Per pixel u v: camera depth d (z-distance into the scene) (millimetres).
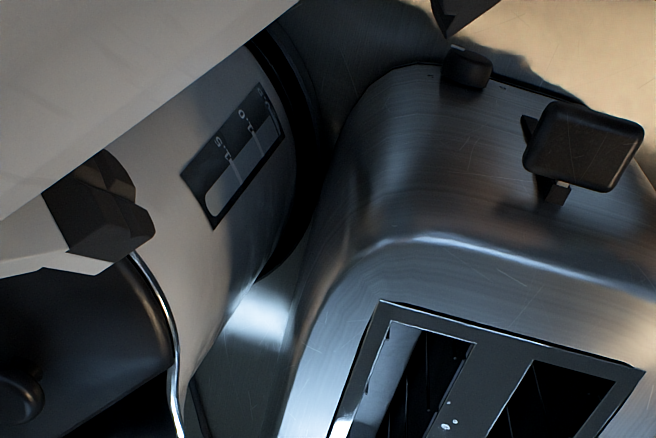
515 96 313
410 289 220
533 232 213
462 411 253
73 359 216
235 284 277
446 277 216
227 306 275
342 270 220
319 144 351
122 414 278
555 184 222
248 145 282
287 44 329
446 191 216
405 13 326
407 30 330
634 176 272
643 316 218
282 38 326
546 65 335
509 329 227
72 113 58
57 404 234
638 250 220
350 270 218
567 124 205
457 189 218
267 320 457
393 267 215
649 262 218
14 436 249
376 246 212
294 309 262
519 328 226
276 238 339
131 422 274
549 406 286
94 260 113
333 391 255
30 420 214
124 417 276
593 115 205
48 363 219
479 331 228
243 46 313
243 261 280
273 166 308
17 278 197
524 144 261
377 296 223
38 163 63
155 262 210
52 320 206
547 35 326
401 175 225
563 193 223
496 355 234
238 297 295
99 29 51
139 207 116
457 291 219
